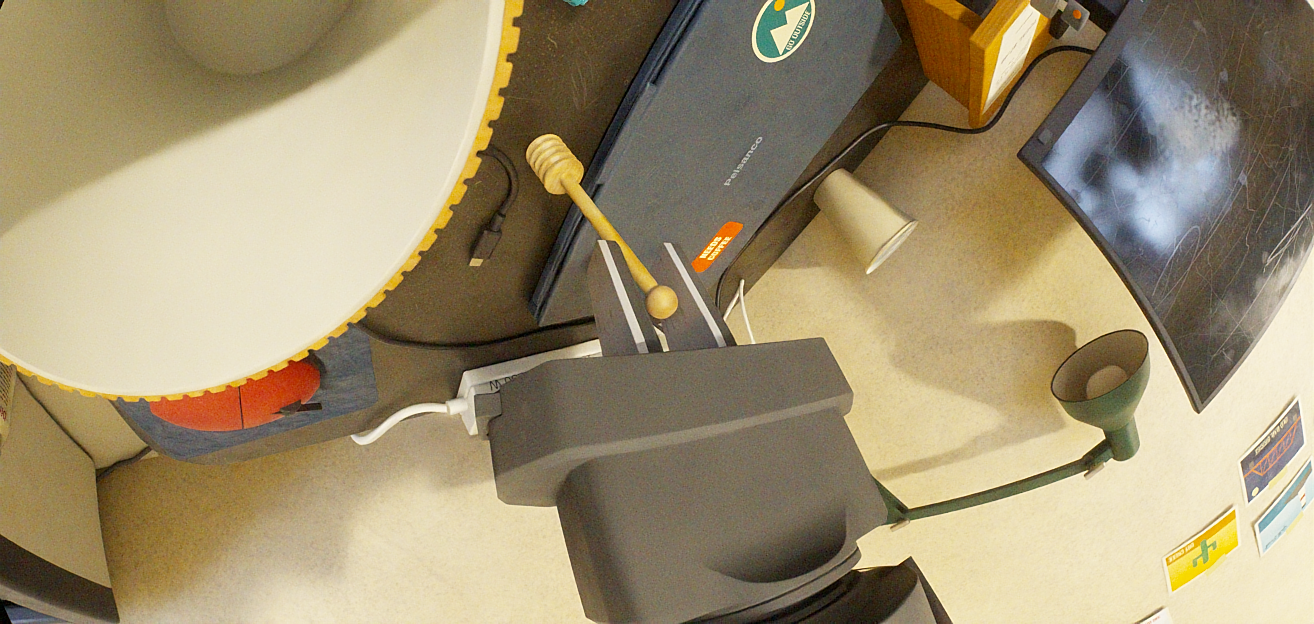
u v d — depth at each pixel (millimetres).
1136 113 160
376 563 329
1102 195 198
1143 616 199
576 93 173
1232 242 107
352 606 276
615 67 174
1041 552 353
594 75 171
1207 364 133
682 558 74
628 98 187
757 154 272
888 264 491
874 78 276
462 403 299
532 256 249
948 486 456
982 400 423
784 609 72
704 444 94
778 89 224
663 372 100
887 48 249
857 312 527
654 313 148
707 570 73
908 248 471
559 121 181
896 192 470
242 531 240
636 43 168
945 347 452
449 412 293
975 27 190
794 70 217
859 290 522
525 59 143
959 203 418
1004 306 397
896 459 506
